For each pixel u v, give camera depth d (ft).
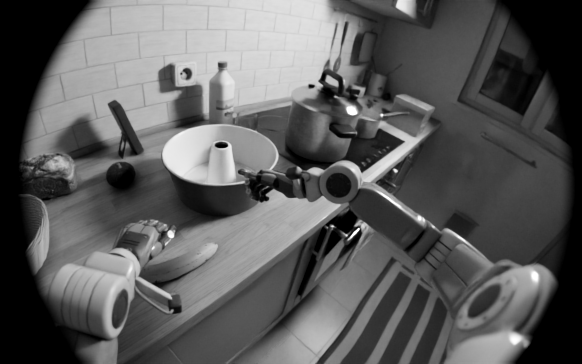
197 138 2.054
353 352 3.758
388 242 5.986
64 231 1.338
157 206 1.707
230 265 1.463
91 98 1.800
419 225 1.059
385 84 5.211
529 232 4.344
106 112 1.977
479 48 3.856
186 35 2.168
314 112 2.225
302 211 1.961
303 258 2.623
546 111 3.517
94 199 1.616
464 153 4.858
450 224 5.613
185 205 1.773
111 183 1.677
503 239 4.823
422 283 5.116
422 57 4.669
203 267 1.413
